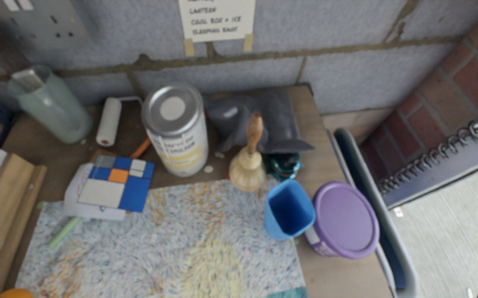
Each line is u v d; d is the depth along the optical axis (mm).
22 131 463
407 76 580
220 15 379
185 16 372
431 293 1078
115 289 320
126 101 516
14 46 332
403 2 410
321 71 522
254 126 290
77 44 354
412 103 638
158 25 381
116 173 394
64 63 417
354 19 423
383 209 473
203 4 360
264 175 405
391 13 425
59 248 348
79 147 444
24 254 345
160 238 355
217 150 429
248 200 389
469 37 487
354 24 432
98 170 396
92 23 358
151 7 356
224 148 413
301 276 329
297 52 468
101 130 423
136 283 324
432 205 1300
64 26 330
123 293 318
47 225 366
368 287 324
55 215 374
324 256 344
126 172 398
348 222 295
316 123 478
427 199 1318
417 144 633
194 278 327
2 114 467
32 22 320
